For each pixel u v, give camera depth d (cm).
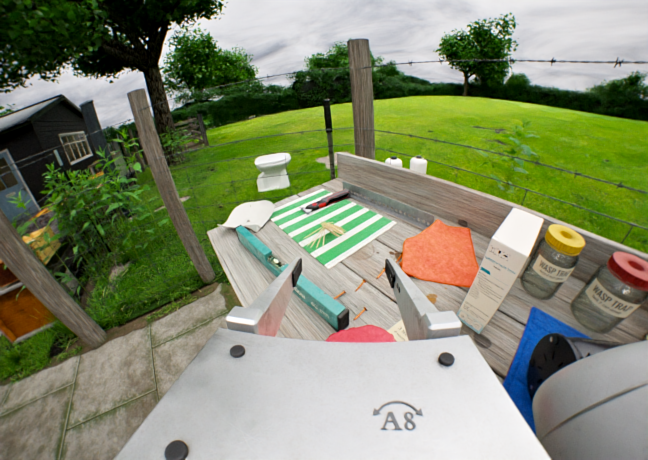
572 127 570.4
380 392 5.3
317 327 35.8
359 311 37.5
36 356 82.5
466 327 29.8
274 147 519.2
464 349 6.4
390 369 6.2
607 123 770.2
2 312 86.9
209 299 141.2
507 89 2343.2
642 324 16.9
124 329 115.5
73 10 140.5
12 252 60.7
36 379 72.1
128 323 120.4
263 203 73.5
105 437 56.6
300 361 6.9
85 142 622.6
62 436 51.6
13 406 55.8
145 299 134.6
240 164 429.6
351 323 35.6
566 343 14.5
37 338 95.2
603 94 1333.1
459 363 5.8
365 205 70.7
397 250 50.3
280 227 64.9
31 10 187.6
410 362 6.4
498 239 22.8
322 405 5.1
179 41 1414.6
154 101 468.7
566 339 14.8
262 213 72.2
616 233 111.9
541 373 16.7
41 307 106.3
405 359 6.5
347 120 767.8
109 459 49.2
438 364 6.0
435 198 58.5
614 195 155.9
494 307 24.7
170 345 107.9
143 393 79.6
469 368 5.5
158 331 116.6
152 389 82.4
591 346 12.8
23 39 121.3
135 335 112.4
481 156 322.3
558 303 26.8
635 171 195.5
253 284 46.6
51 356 87.9
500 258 22.7
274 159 271.8
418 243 48.2
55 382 73.6
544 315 25.8
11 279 98.6
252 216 72.2
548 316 25.4
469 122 600.6
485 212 46.4
